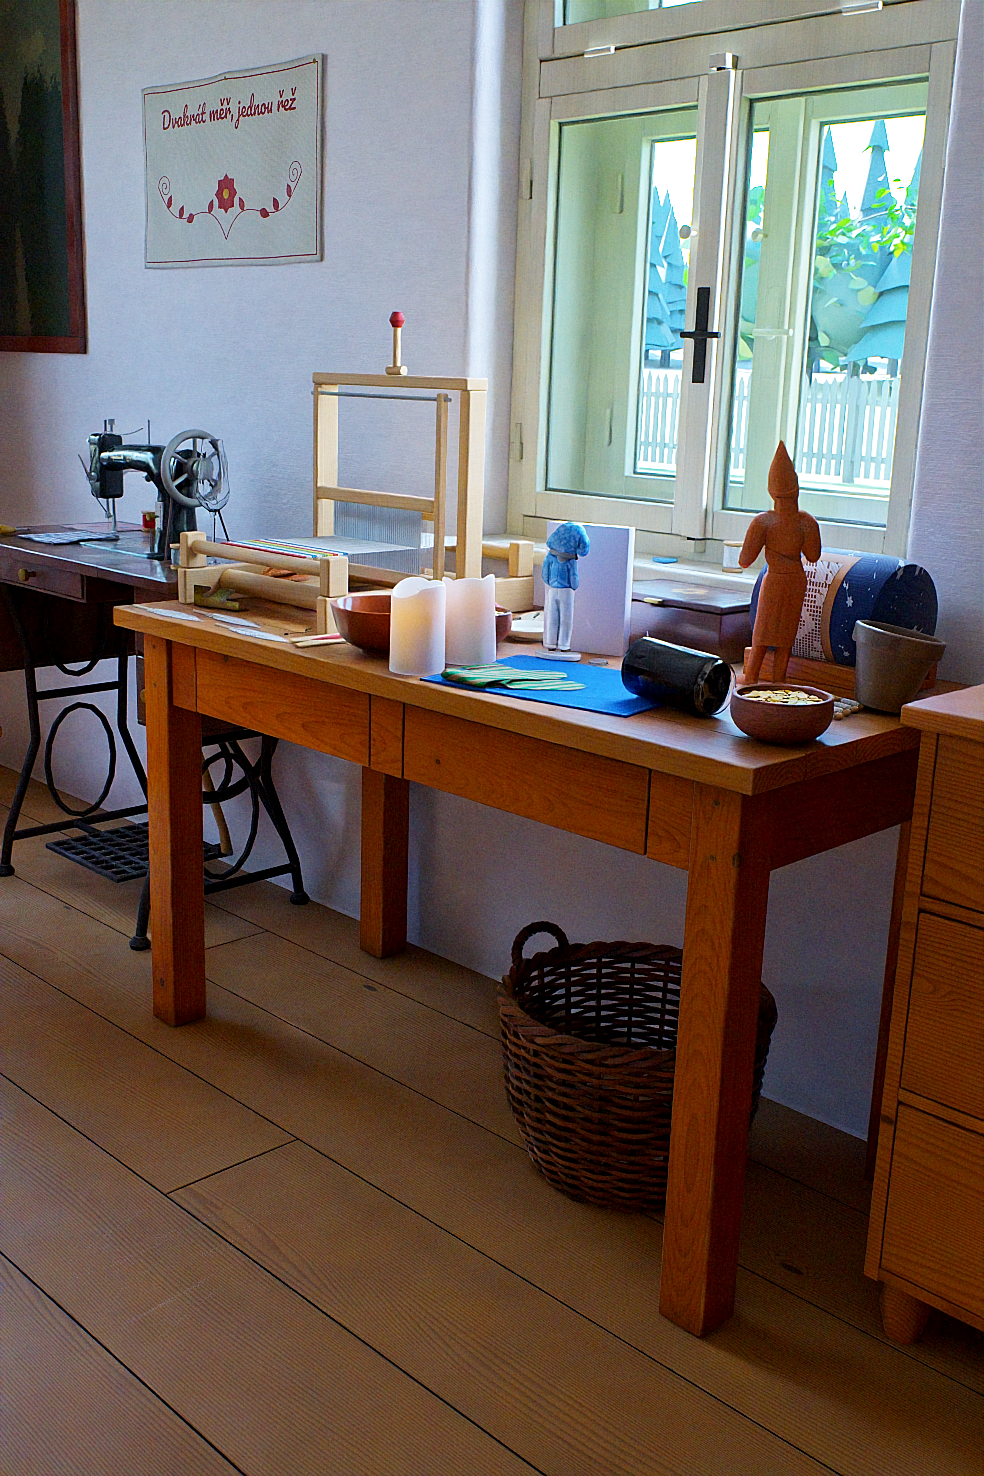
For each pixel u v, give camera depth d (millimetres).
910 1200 1739
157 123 3210
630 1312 1851
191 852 2549
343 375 2560
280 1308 1837
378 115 2725
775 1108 2381
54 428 3735
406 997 2756
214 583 2538
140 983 2779
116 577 2748
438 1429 1636
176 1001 2589
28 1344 1754
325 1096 2373
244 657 2214
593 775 1802
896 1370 1758
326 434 2644
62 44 3409
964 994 1647
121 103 3311
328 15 2782
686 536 2466
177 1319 1809
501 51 2564
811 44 2196
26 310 3724
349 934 3052
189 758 2508
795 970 2337
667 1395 1702
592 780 1804
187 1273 1901
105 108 3360
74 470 3695
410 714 2030
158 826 2532
